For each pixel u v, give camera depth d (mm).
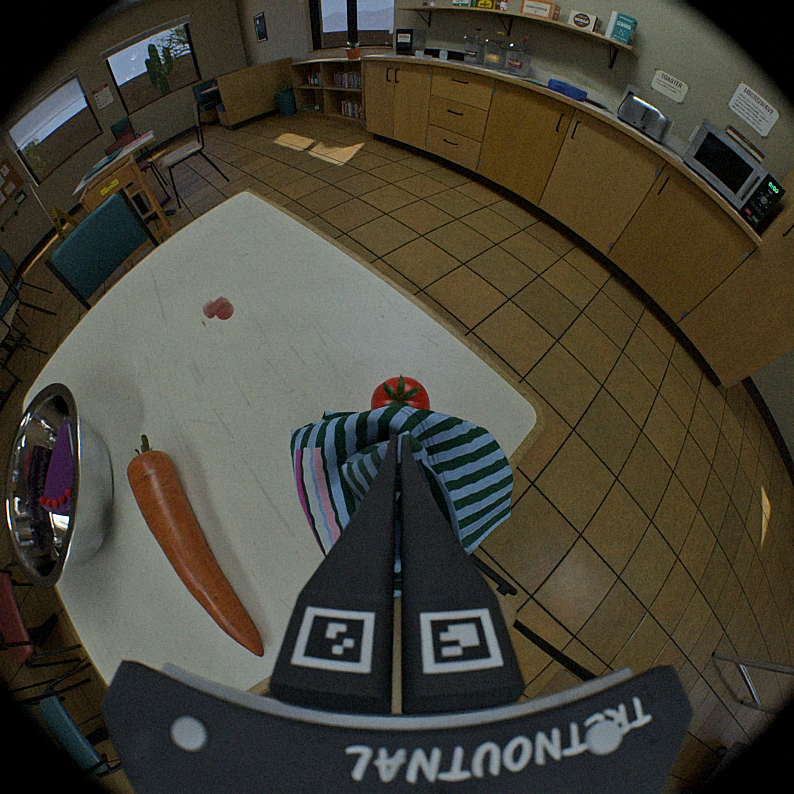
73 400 206
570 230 1541
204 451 282
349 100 2162
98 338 338
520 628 463
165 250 415
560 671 301
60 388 210
